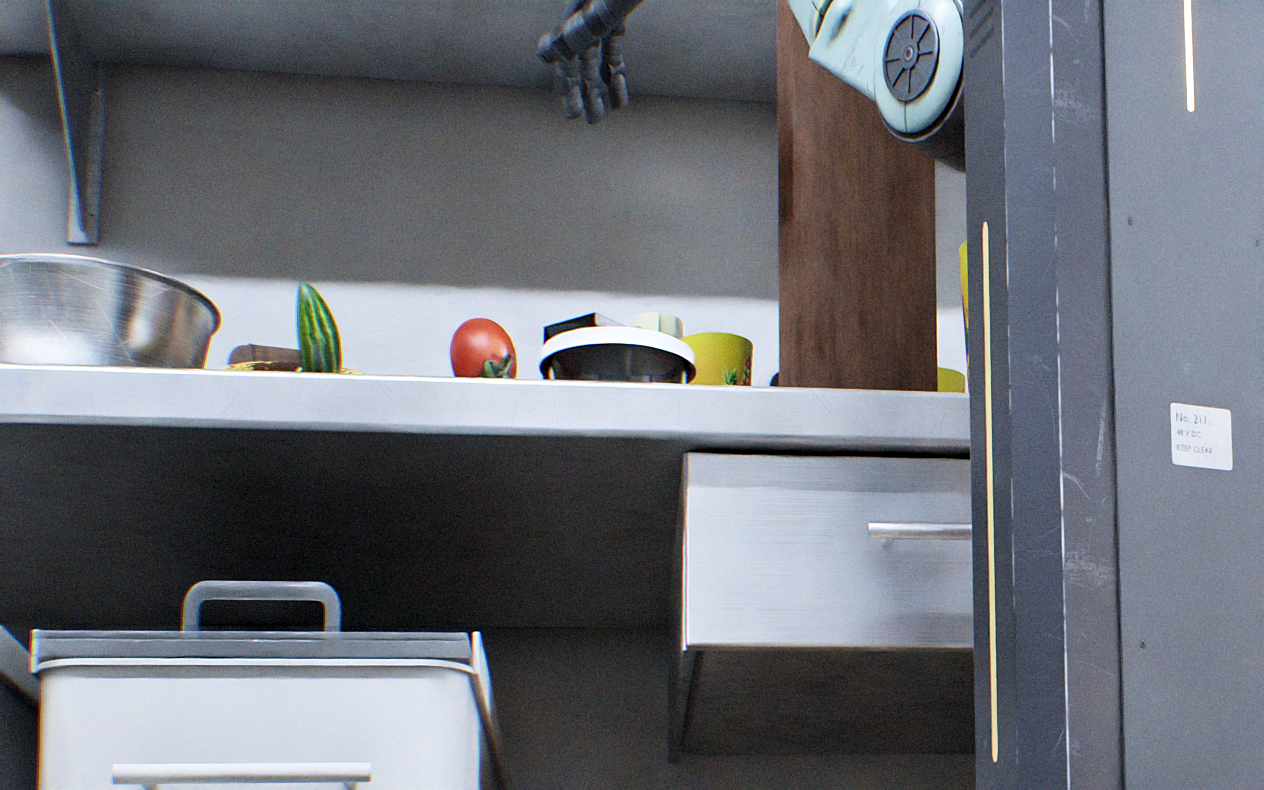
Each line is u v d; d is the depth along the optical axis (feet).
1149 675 4.901
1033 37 5.044
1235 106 5.223
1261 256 5.195
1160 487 4.983
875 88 6.086
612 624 8.785
